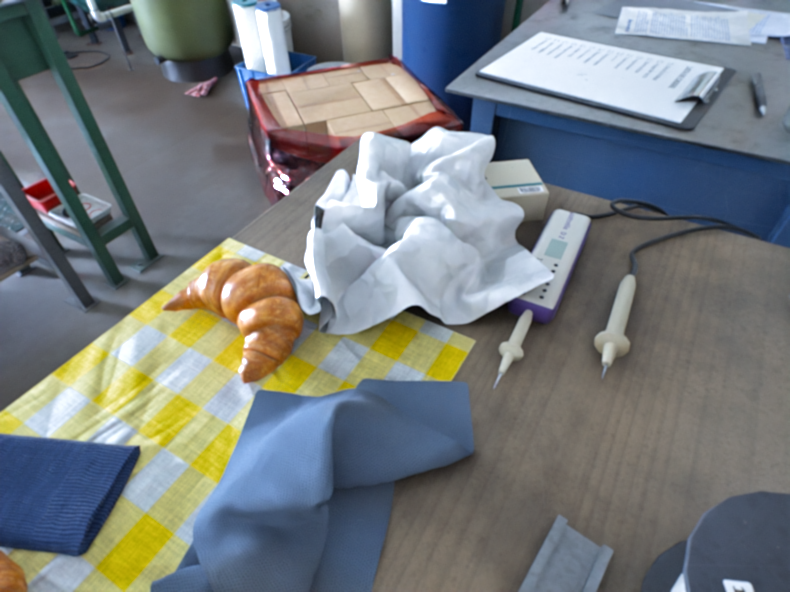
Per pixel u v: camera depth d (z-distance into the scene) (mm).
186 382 406
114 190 1623
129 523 329
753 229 722
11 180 1343
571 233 491
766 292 466
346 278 465
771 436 365
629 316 448
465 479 346
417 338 433
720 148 612
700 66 767
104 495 334
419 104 1668
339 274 462
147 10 2668
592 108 689
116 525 328
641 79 740
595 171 786
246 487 304
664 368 408
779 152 597
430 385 397
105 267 1679
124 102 2778
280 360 399
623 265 495
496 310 456
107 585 304
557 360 415
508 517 327
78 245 1909
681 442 362
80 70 3099
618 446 361
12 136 2519
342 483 336
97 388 404
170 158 2350
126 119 2635
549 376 404
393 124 1582
